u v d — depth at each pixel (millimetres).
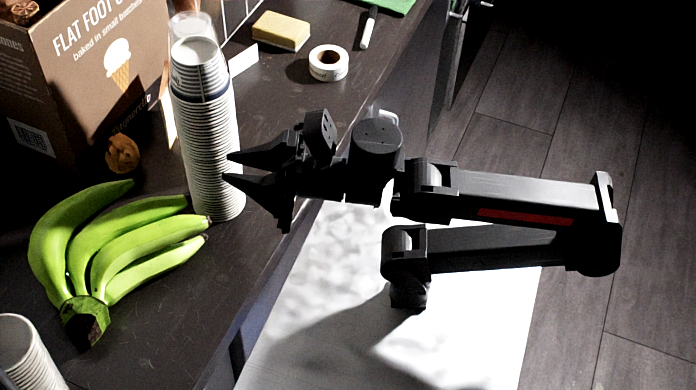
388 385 1002
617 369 2005
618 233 893
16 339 682
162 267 1044
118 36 1141
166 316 1018
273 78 1367
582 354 2032
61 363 964
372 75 1384
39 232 969
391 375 1012
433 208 889
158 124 1273
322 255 1145
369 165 849
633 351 2044
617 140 2614
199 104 946
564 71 2865
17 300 1026
